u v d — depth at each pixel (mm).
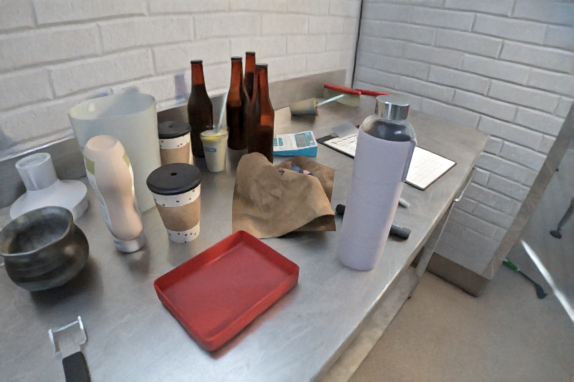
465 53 1081
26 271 334
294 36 1070
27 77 537
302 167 643
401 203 583
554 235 1873
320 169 597
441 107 1241
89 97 652
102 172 352
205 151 646
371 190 364
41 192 479
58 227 429
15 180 535
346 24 1271
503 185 1174
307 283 418
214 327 351
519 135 1058
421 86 1266
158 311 368
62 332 329
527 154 1062
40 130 598
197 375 302
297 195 527
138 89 737
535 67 930
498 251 1288
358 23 1336
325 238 499
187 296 388
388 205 373
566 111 912
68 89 609
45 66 554
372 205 374
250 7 875
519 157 1088
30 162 490
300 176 525
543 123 981
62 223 421
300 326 360
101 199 387
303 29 1088
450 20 1066
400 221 540
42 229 417
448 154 804
